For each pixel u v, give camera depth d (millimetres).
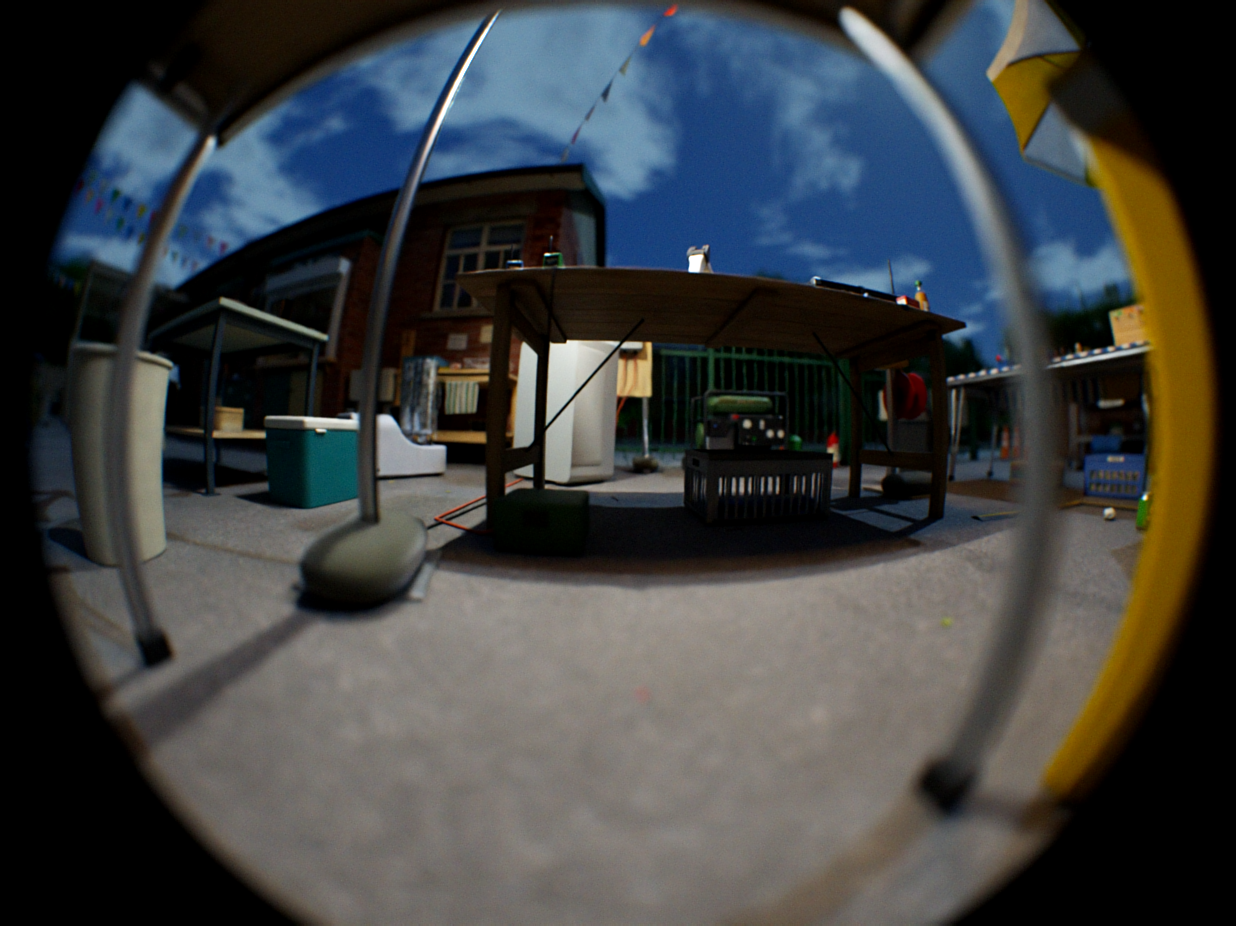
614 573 696
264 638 245
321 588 368
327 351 2466
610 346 2115
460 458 3158
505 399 944
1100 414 1683
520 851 111
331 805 89
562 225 3344
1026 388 117
